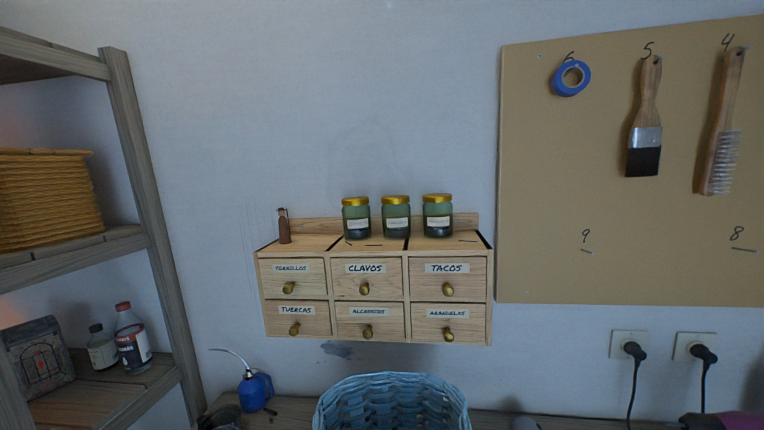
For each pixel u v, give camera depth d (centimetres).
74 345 99.0
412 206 70.5
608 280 64.4
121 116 72.5
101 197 83.8
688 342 67.0
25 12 74.7
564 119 58.7
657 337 68.4
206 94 72.1
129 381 80.6
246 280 82.5
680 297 62.9
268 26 66.3
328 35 64.8
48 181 62.9
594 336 70.7
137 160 74.7
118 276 89.3
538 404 77.1
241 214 78.1
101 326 85.0
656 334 68.3
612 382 72.6
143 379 81.0
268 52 67.6
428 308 57.0
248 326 86.0
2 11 75.6
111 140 79.1
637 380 71.5
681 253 60.9
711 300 62.0
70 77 76.8
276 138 71.9
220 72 70.4
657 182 58.7
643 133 54.0
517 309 72.2
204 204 79.1
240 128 72.7
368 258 56.7
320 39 65.2
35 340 75.4
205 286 85.1
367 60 64.7
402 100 65.4
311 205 74.4
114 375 83.4
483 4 59.0
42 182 62.0
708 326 66.1
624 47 54.5
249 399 81.6
